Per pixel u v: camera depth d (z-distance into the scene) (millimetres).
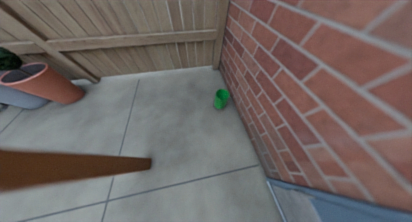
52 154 231
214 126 805
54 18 644
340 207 284
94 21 691
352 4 214
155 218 516
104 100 942
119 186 587
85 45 767
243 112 779
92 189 578
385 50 187
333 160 288
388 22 180
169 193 572
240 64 708
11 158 181
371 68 204
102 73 1027
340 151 270
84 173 286
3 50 595
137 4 660
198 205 545
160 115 857
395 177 198
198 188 585
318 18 271
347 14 223
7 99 746
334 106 267
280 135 461
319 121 306
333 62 256
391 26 178
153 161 661
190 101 945
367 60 207
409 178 184
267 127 538
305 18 299
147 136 754
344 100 248
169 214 525
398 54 176
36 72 778
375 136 213
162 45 905
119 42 792
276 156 507
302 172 385
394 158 196
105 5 638
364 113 222
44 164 217
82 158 287
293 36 339
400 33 172
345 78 241
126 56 928
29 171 197
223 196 567
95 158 322
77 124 803
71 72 959
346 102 245
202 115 861
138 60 982
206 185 594
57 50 761
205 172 630
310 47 298
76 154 275
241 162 663
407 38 167
